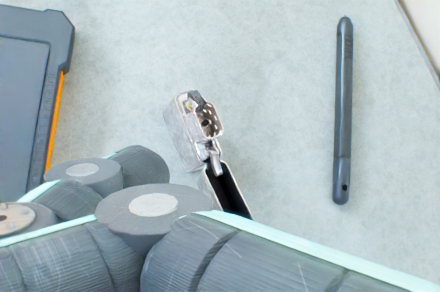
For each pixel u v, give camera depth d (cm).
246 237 8.3
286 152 29.7
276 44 30.9
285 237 8.5
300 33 31.5
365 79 32.2
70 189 14.2
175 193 10.3
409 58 33.5
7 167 23.8
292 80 30.7
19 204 12.8
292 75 30.8
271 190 29.0
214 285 7.7
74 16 27.8
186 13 29.7
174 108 25.3
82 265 8.3
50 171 15.7
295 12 31.7
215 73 29.5
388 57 33.0
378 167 31.2
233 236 8.5
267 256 7.8
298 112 30.4
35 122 24.6
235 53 30.0
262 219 28.5
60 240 8.6
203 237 8.5
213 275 7.8
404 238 30.8
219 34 30.0
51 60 25.3
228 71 29.7
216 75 29.4
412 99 32.9
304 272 7.3
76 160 16.6
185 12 29.7
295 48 31.2
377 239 30.3
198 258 8.2
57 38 25.6
